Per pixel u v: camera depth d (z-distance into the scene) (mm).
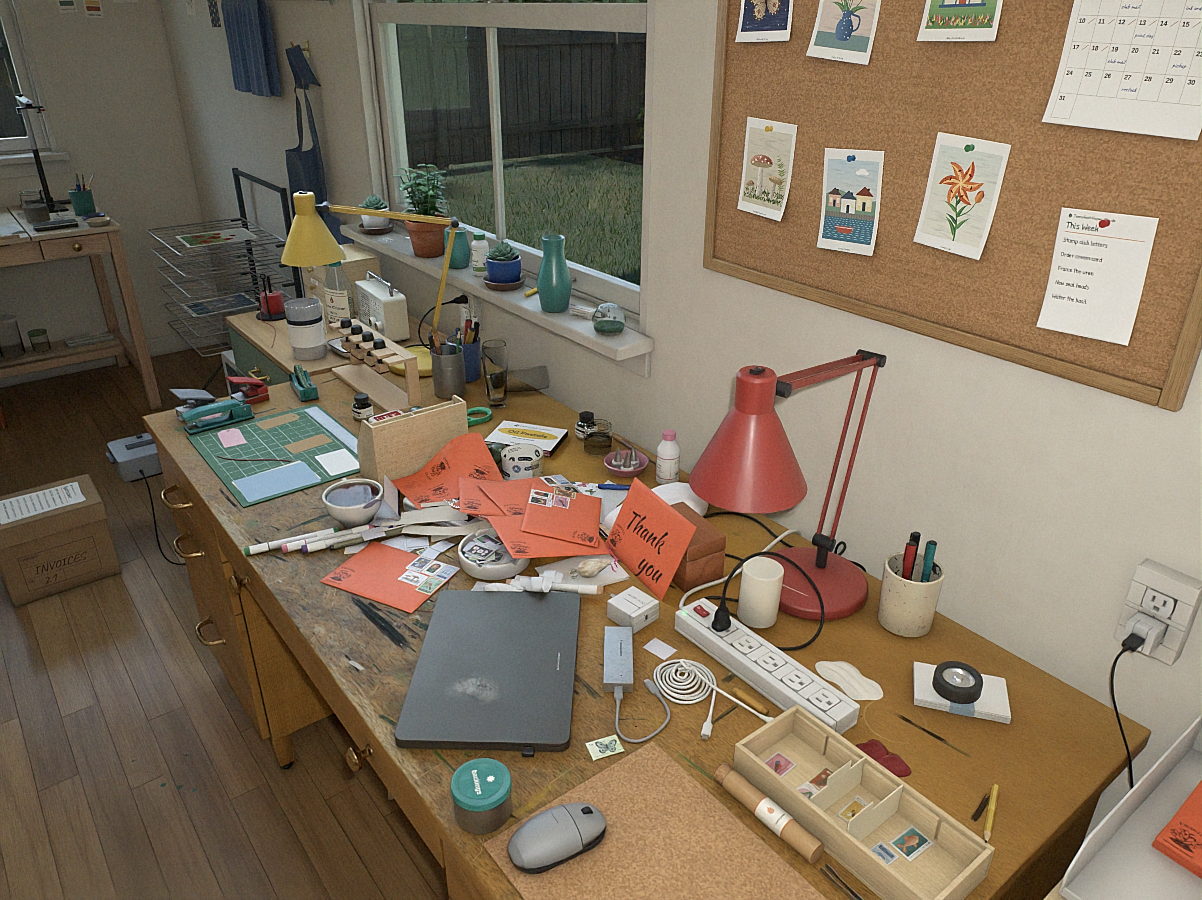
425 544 1512
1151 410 1063
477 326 2126
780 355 1520
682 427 1789
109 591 2638
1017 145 1091
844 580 1380
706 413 1717
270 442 1858
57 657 2371
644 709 1161
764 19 1337
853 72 1244
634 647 1273
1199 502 1049
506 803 986
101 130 3923
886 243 1278
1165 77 947
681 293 1679
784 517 1623
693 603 1312
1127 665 1176
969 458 1280
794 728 1110
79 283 4086
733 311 1581
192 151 4127
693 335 1685
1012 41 1062
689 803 1020
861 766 1029
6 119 6971
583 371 2019
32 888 1752
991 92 1099
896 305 1293
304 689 1965
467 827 982
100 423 3693
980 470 1271
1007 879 939
